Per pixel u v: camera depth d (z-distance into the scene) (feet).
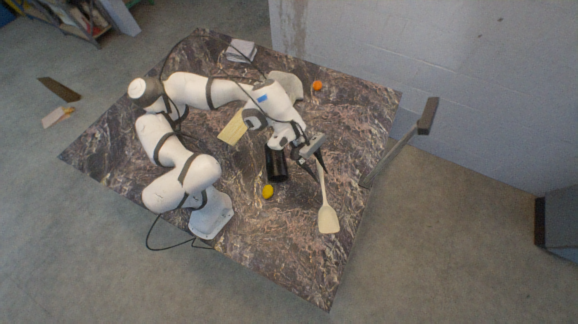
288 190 3.329
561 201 4.970
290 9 4.646
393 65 4.602
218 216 2.930
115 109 4.060
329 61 5.293
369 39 4.386
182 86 2.205
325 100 4.134
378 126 3.859
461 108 4.673
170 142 2.227
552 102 3.755
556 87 3.544
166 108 2.345
